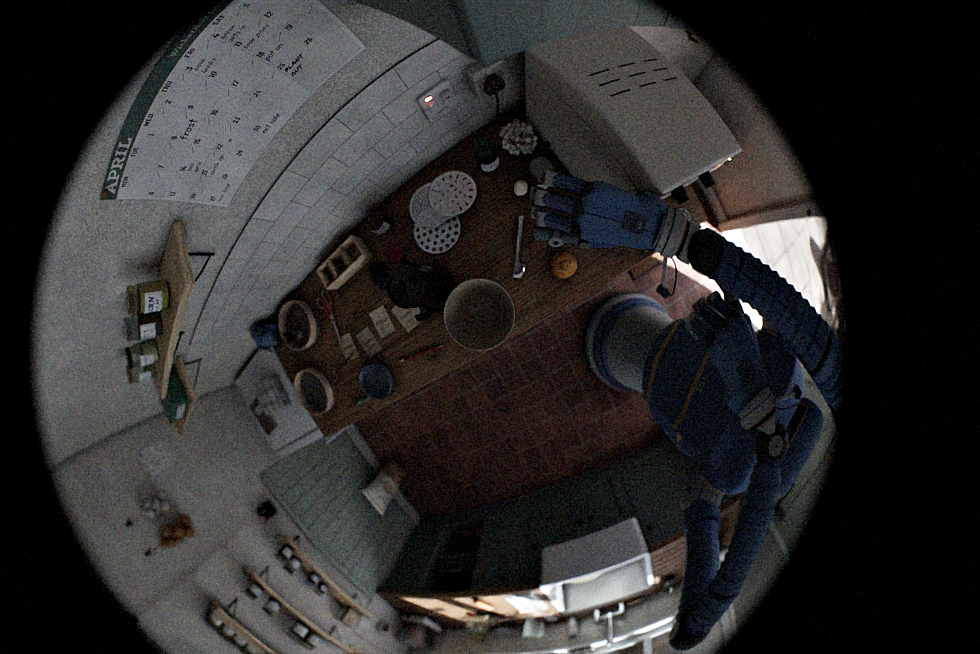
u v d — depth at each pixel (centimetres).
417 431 197.0
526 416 167.2
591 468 160.2
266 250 59.9
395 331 82.4
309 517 137.8
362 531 163.9
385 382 87.6
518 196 61.8
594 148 36.7
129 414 61.1
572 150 44.9
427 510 216.0
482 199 64.9
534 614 99.2
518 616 102.6
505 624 106.6
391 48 24.8
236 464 117.0
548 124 45.1
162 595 33.0
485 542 149.1
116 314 30.0
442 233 70.5
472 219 67.1
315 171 46.0
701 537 30.6
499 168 61.2
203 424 109.9
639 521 93.4
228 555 82.0
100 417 40.8
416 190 68.9
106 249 18.0
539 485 175.9
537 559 113.4
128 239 22.1
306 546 123.9
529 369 159.7
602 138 32.0
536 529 136.0
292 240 64.1
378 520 181.9
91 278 17.3
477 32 9.6
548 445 166.8
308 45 17.3
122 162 10.2
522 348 158.1
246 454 125.9
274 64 17.4
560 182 35.1
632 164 29.7
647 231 30.9
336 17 14.1
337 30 16.8
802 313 9.4
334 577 123.9
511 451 176.5
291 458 151.3
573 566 92.7
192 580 55.0
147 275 32.9
